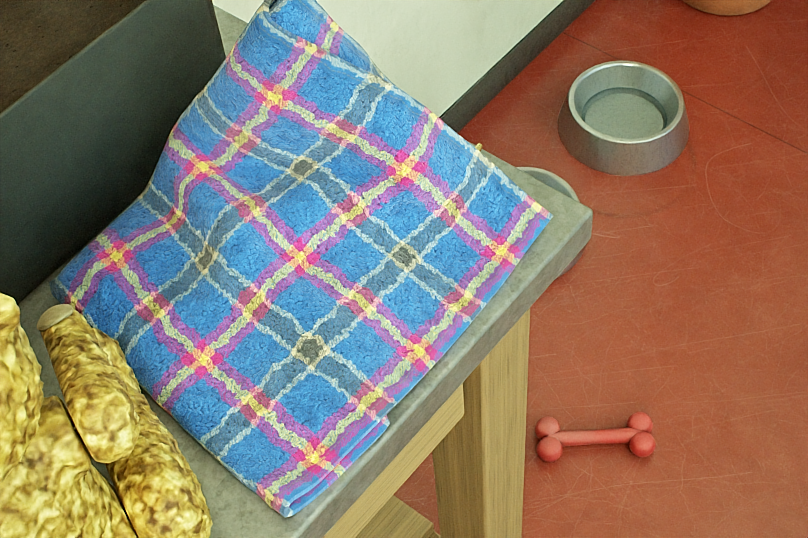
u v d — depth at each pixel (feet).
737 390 5.110
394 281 2.223
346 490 2.082
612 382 5.172
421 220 2.268
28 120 2.096
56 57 2.377
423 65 5.489
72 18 2.444
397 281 2.225
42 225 2.263
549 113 6.119
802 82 6.157
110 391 1.665
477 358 2.274
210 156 2.291
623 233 5.641
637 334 5.308
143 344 2.159
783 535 4.706
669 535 4.740
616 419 5.065
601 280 5.490
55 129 2.162
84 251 2.267
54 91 2.112
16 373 1.423
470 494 3.208
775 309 5.341
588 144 5.820
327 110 2.151
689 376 5.166
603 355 5.254
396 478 2.543
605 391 5.148
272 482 2.021
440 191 2.248
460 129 6.075
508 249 2.314
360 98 2.150
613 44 6.392
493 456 3.022
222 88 2.176
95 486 1.760
